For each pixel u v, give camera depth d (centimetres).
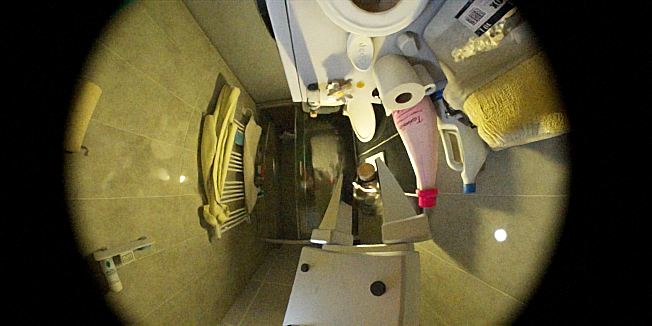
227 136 72.9
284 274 101.4
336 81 26.6
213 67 55.4
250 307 46.0
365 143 88.9
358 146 105.3
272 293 68.9
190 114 47.0
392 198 6.2
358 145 105.1
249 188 105.1
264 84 109.6
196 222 47.8
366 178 8.8
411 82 14.5
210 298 29.6
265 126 181.4
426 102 20.7
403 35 10.8
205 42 37.1
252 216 122.1
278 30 12.2
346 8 6.9
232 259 70.3
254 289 69.0
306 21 11.1
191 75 38.8
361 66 18.9
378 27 8.8
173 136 36.5
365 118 73.9
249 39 53.1
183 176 44.1
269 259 129.1
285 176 223.8
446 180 29.6
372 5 7.0
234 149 102.2
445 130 22.0
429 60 14.3
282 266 116.9
